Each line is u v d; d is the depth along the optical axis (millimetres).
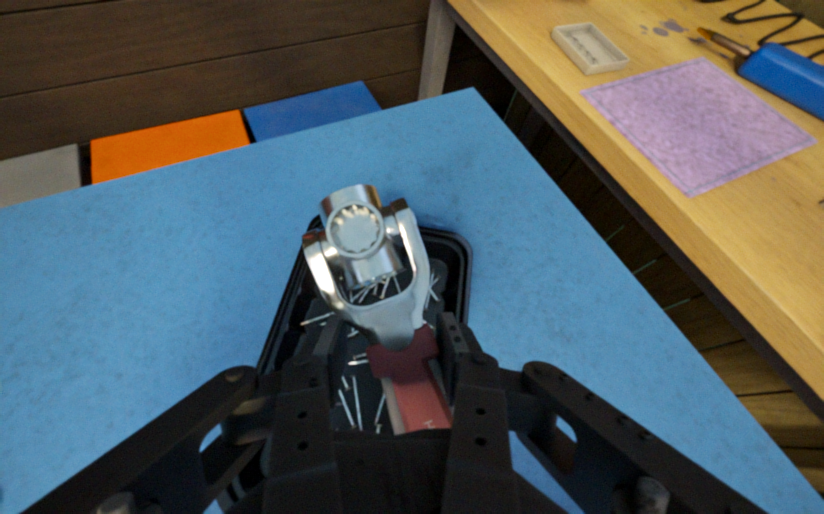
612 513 65
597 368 298
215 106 856
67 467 236
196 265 315
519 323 312
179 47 718
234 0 691
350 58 905
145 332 283
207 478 85
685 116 425
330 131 412
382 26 869
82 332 279
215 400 85
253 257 323
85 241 318
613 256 356
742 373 911
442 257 332
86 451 241
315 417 72
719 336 930
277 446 64
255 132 801
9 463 234
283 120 828
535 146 1319
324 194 366
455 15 651
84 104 730
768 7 601
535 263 344
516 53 491
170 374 269
